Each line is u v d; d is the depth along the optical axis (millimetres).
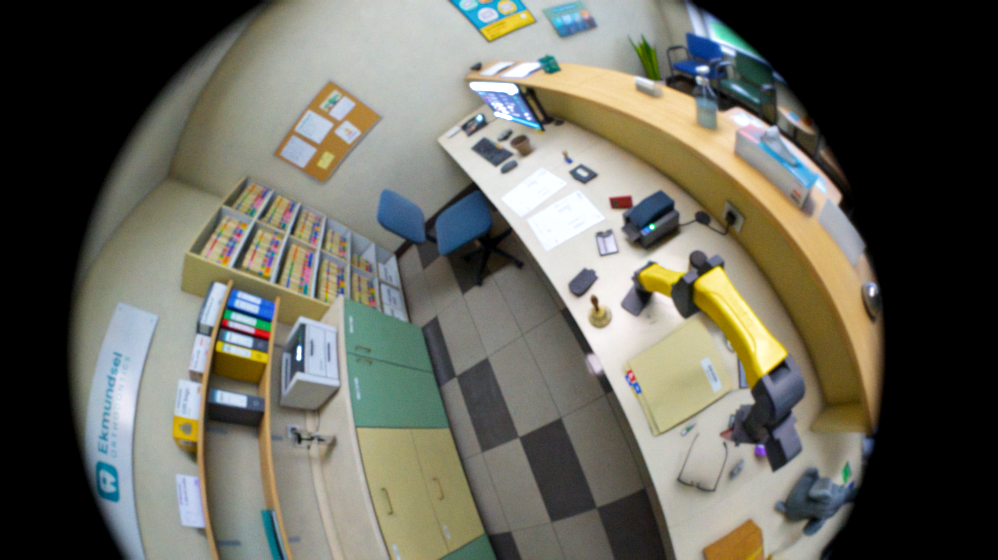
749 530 266
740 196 349
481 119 1334
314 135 1279
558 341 1575
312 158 1451
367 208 2148
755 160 201
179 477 422
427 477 1360
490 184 1187
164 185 578
